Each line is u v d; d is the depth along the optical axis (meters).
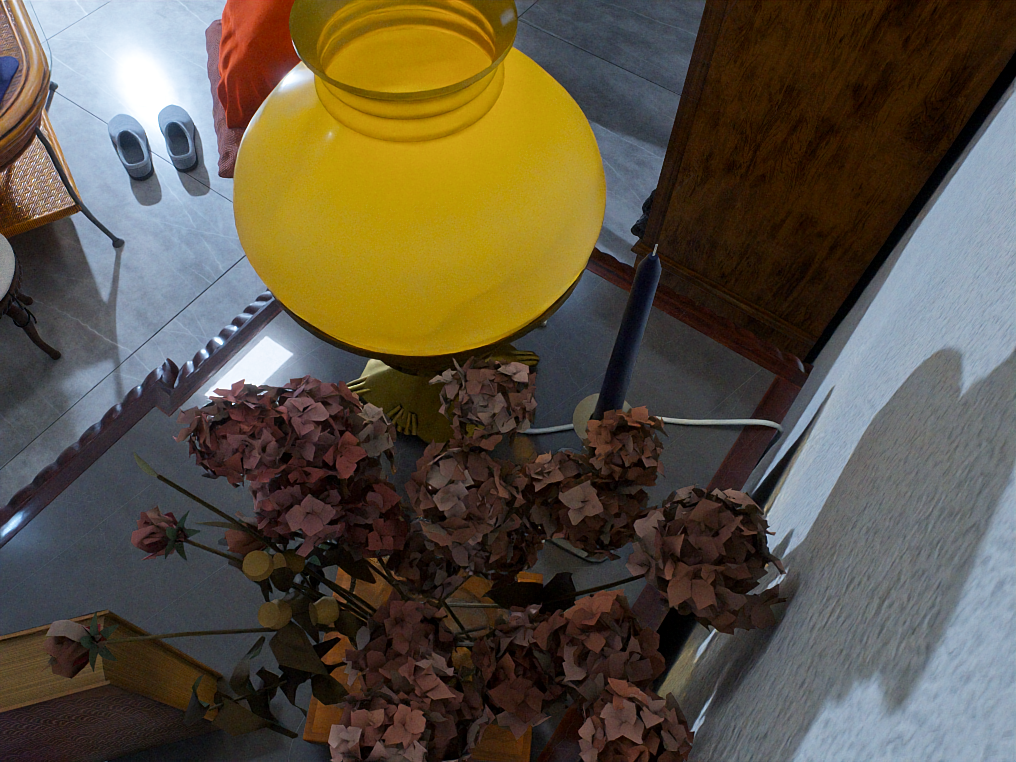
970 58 1.068
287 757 0.651
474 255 0.481
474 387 0.365
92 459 0.783
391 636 0.393
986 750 0.139
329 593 0.720
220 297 2.055
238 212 0.528
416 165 0.469
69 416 1.868
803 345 1.685
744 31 1.239
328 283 0.489
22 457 1.812
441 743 0.347
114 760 0.647
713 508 0.366
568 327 0.877
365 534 0.416
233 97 1.691
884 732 0.185
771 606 0.424
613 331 0.875
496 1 0.479
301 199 0.482
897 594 0.236
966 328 0.374
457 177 0.473
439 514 0.384
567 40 2.620
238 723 0.411
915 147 1.208
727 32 1.258
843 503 0.405
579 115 0.553
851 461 0.459
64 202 2.018
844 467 0.470
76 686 0.457
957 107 1.125
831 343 1.468
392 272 0.478
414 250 0.474
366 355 0.543
